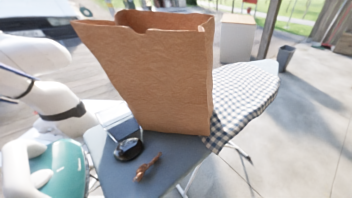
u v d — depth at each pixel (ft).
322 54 11.537
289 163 4.335
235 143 4.788
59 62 1.699
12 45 1.474
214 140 1.584
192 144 1.539
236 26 7.960
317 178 4.050
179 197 3.530
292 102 6.620
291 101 6.674
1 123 5.068
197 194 3.594
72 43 10.640
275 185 3.842
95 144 1.491
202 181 3.829
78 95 6.309
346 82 8.251
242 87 2.418
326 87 7.755
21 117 5.290
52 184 1.065
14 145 1.040
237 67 2.976
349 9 11.207
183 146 1.515
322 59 10.743
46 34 10.493
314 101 6.756
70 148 1.332
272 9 5.914
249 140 4.905
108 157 1.391
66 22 11.022
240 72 2.818
